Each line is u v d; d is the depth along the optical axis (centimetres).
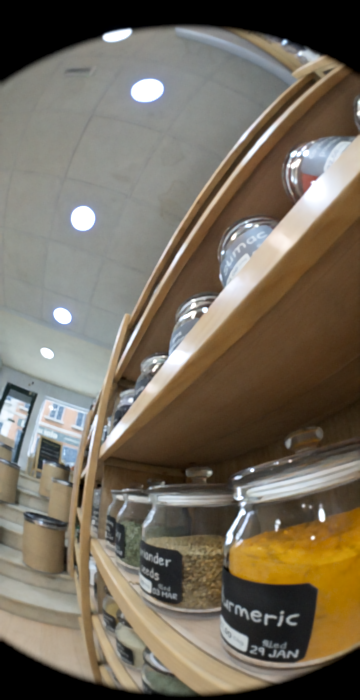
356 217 6.6
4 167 71.9
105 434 64.0
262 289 11.0
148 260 169.6
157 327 50.7
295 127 14.5
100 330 235.3
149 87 48.2
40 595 44.6
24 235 132.8
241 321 13.0
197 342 15.9
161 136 85.2
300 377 20.7
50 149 76.3
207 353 15.5
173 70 35.3
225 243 34.0
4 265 152.1
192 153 97.1
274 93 44.9
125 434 30.4
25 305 198.2
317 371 19.9
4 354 387.7
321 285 12.0
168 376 19.2
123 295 198.4
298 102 9.8
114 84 40.9
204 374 20.3
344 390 23.4
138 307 74.2
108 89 44.0
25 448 361.4
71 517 107.6
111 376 65.2
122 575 17.8
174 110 67.4
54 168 91.4
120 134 80.7
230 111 66.1
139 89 48.8
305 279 11.8
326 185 6.8
